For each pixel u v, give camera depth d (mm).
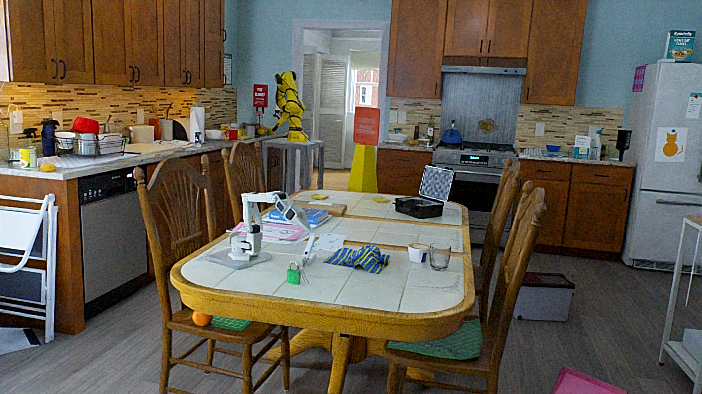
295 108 5077
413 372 2555
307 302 1624
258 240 1923
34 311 2957
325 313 1597
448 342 2058
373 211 2896
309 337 2635
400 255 2139
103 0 3316
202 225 4203
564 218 4738
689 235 4367
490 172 4780
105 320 3120
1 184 2857
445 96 5402
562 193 4704
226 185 4548
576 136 4813
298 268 1759
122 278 3279
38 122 3300
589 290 4019
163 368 2180
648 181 4370
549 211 4766
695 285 4252
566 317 3414
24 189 2825
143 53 3755
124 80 3571
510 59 4868
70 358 2682
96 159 3206
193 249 2325
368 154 3627
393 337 1601
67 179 2756
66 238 2815
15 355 2684
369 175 3649
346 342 2439
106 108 3890
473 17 4908
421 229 2566
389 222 2671
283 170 5547
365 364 2768
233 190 2762
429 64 5079
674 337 3277
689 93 4187
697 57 4806
